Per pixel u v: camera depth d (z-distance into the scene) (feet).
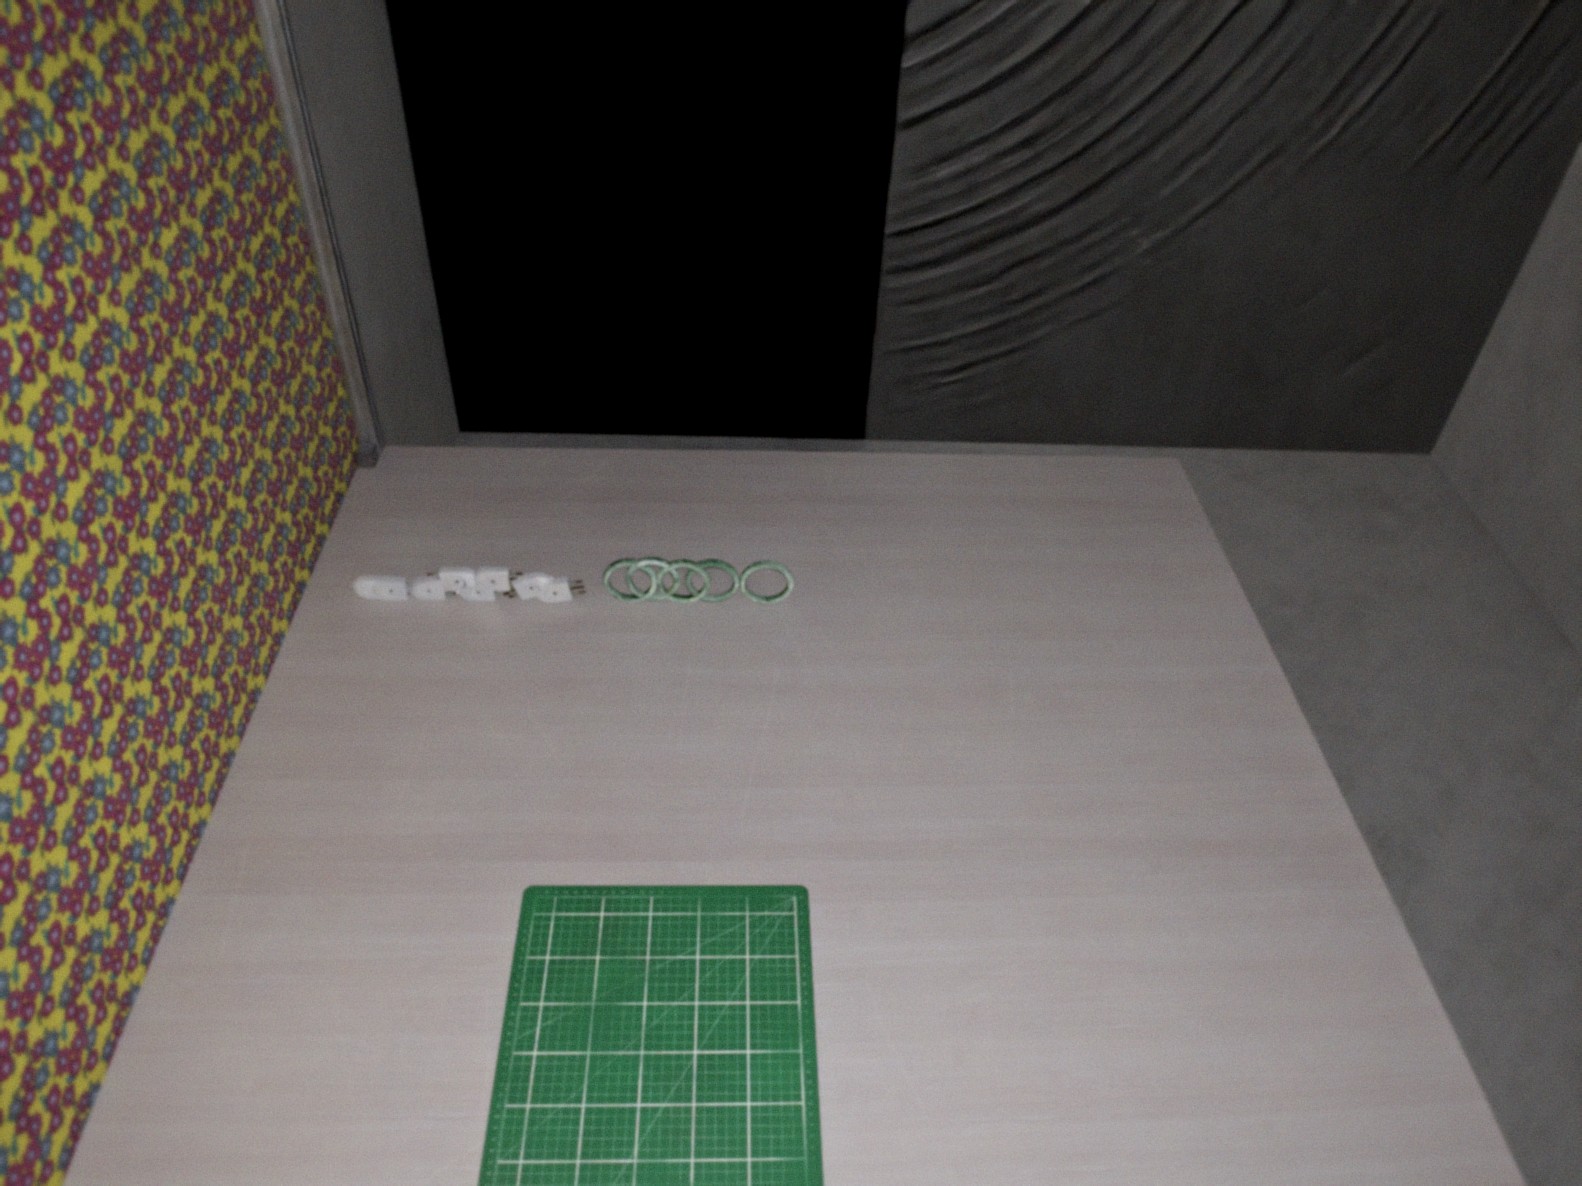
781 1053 3.478
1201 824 4.211
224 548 4.156
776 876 3.970
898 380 9.845
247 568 4.361
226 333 4.144
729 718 4.512
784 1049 3.488
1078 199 8.779
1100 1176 3.243
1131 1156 3.289
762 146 8.451
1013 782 4.327
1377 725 7.883
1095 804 4.263
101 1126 3.215
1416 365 9.840
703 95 8.189
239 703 4.295
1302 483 10.049
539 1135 3.258
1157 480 5.852
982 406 10.043
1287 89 8.230
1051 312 9.434
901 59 8.050
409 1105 3.314
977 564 5.286
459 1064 3.415
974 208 8.813
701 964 3.693
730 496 5.597
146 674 3.591
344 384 5.433
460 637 4.787
